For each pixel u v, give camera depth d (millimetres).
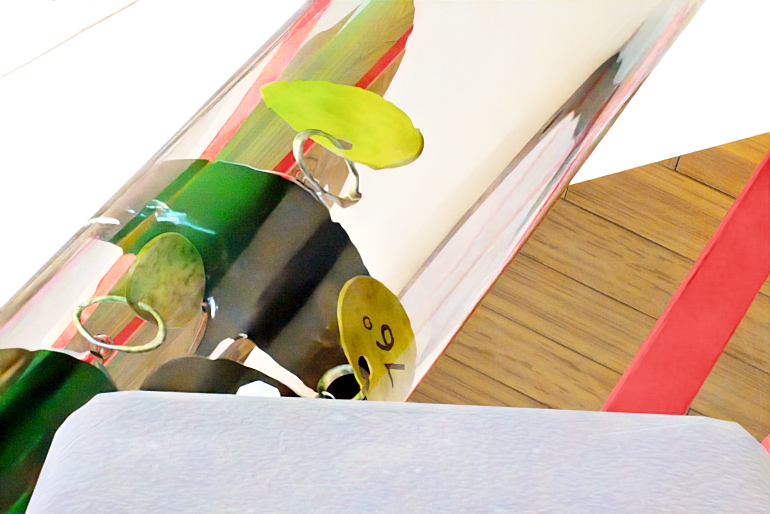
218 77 499
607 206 1599
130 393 97
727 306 1118
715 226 1562
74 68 521
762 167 1192
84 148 536
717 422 97
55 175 547
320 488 88
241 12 484
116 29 506
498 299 1710
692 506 88
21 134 544
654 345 1084
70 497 87
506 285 1697
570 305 1677
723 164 1526
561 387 1734
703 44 429
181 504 86
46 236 563
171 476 89
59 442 94
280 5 477
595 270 1642
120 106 521
